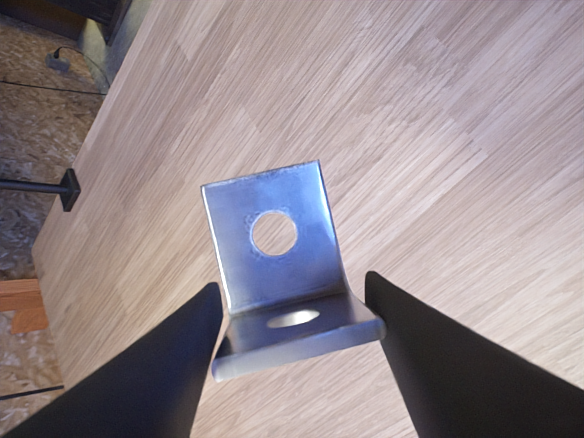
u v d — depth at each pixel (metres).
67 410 0.061
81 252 0.737
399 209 0.346
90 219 0.718
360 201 0.371
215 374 0.088
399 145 0.348
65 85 2.158
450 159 0.320
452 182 0.319
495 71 0.301
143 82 0.621
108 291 0.667
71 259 0.763
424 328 0.080
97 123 0.715
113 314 0.654
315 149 0.406
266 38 0.455
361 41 0.376
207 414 0.497
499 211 0.296
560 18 0.276
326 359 0.388
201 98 0.527
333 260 0.132
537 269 0.280
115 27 2.177
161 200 0.578
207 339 0.095
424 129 0.335
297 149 0.421
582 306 0.263
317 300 0.126
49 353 1.204
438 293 0.322
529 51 0.288
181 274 0.541
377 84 0.364
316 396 0.394
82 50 2.487
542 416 0.054
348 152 0.381
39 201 1.551
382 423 0.349
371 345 0.358
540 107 0.282
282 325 0.116
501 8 0.300
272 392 0.430
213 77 0.513
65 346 0.766
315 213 0.132
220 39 0.507
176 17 0.570
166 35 0.585
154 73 0.602
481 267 0.303
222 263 0.129
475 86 0.310
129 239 0.630
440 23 0.329
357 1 0.381
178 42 0.565
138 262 0.611
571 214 0.268
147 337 0.083
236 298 0.130
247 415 0.453
